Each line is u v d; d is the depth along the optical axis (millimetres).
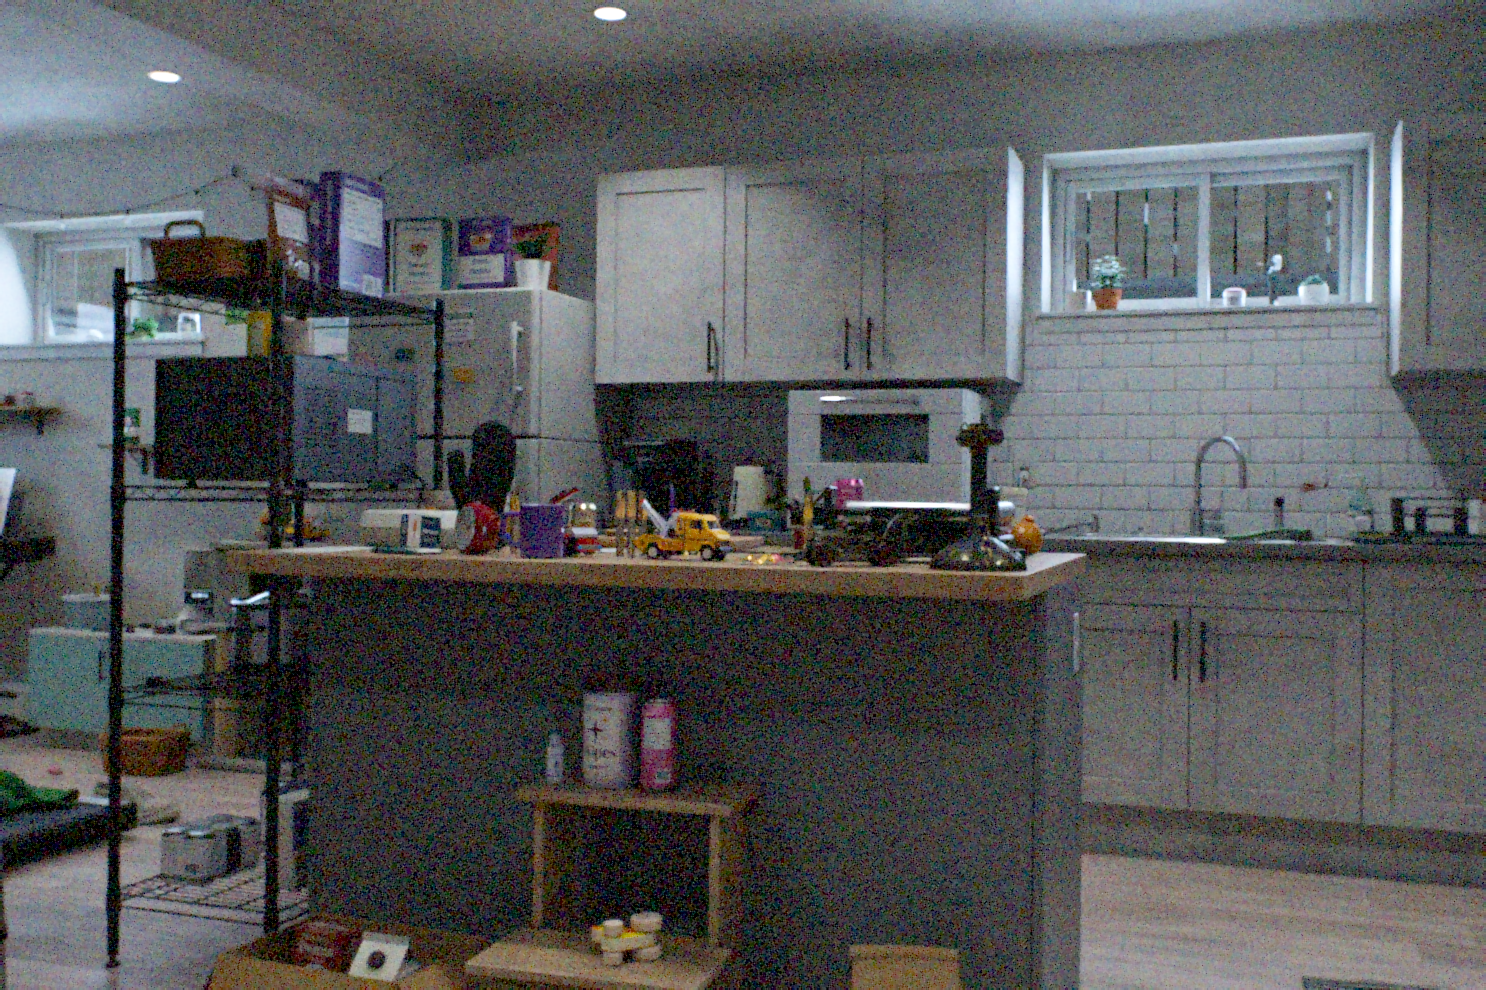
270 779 2952
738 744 2664
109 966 3085
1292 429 4509
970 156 4519
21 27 4601
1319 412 4482
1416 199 4095
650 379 4880
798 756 2625
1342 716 3925
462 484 2893
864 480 4391
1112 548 4092
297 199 3209
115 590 3088
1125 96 4685
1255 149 4667
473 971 2381
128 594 6025
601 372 4940
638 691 2614
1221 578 4038
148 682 3106
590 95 5321
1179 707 4067
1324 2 4236
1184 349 4617
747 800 2552
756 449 5098
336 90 4673
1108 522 4694
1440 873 3903
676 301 4857
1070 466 4735
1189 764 4057
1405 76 4409
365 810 2931
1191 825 4117
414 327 4710
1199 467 4497
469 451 4641
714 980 2463
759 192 4760
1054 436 4752
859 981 2342
